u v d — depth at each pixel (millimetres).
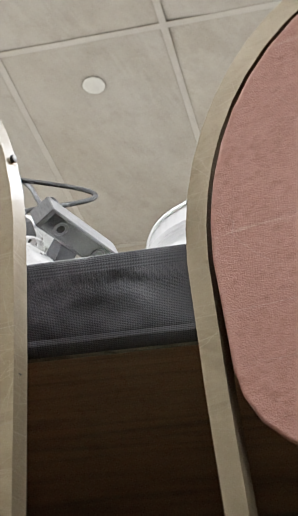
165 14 3148
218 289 777
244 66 818
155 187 3901
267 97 794
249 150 786
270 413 707
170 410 1090
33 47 3265
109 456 1205
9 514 651
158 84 3409
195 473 1251
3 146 764
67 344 818
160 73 3364
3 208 739
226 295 754
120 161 3764
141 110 3520
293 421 697
